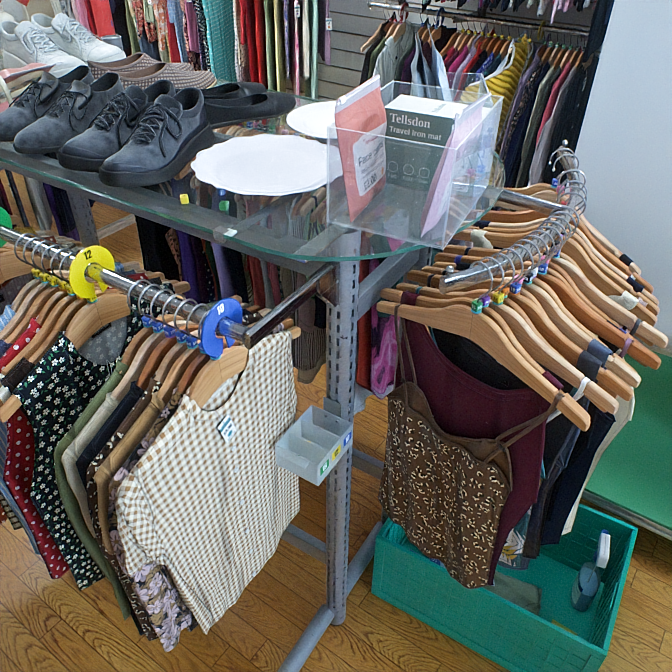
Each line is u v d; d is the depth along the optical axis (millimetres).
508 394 1016
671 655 1691
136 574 989
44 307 1057
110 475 879
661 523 1756
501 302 979
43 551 1257
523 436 1026
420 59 1100
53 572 1302
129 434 893
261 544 1304
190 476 981
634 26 1170
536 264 977
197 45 3791
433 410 1188
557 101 2622
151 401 914
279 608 1791
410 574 1667
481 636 1644
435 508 1290
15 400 976
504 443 1050
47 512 1123
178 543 1024
